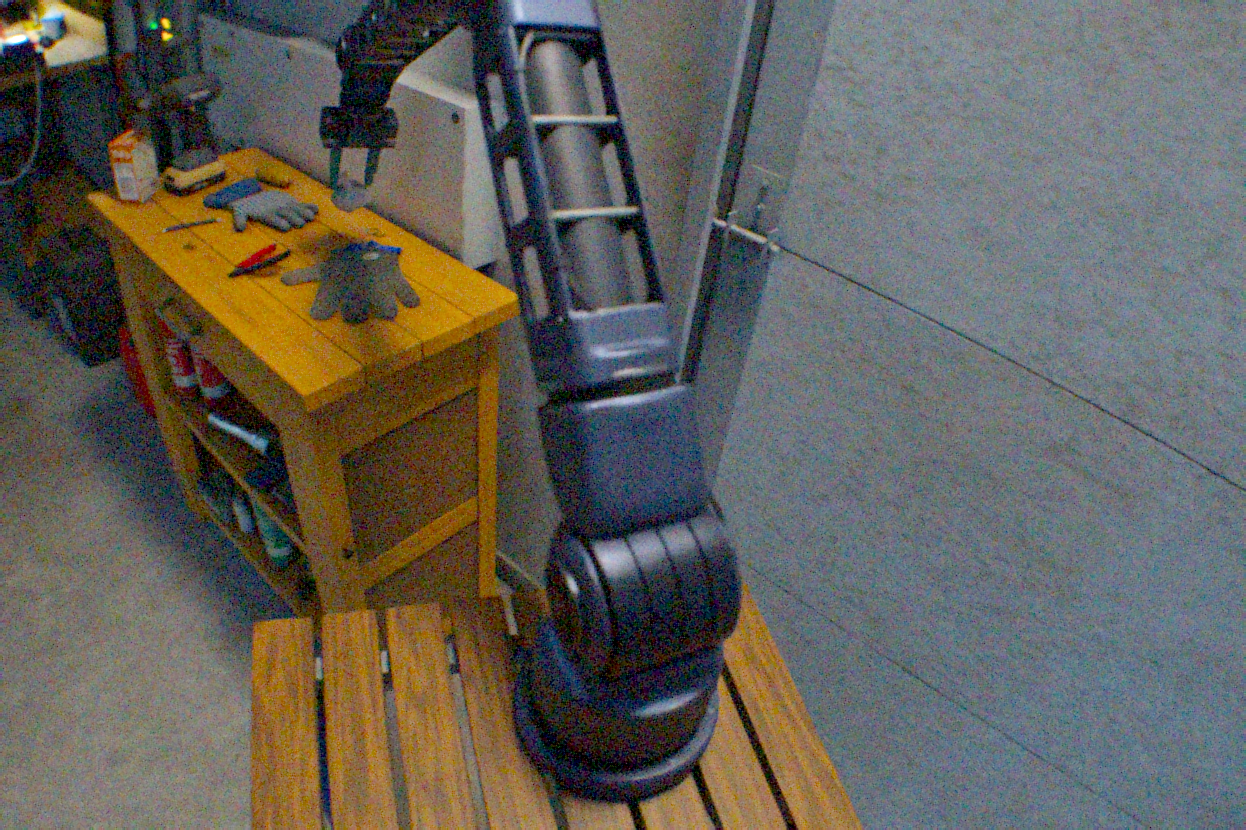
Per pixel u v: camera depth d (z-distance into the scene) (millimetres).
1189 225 645
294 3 1483
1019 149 723
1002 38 682
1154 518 789
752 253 991
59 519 1848
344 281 1226
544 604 875
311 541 1311
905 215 837
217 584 1791
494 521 1606
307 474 1174
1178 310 686
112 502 1926
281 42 1423
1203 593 780
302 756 690
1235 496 716
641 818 702
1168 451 749
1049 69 668
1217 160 603
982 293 819
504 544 1869
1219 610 774
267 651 771
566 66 597
